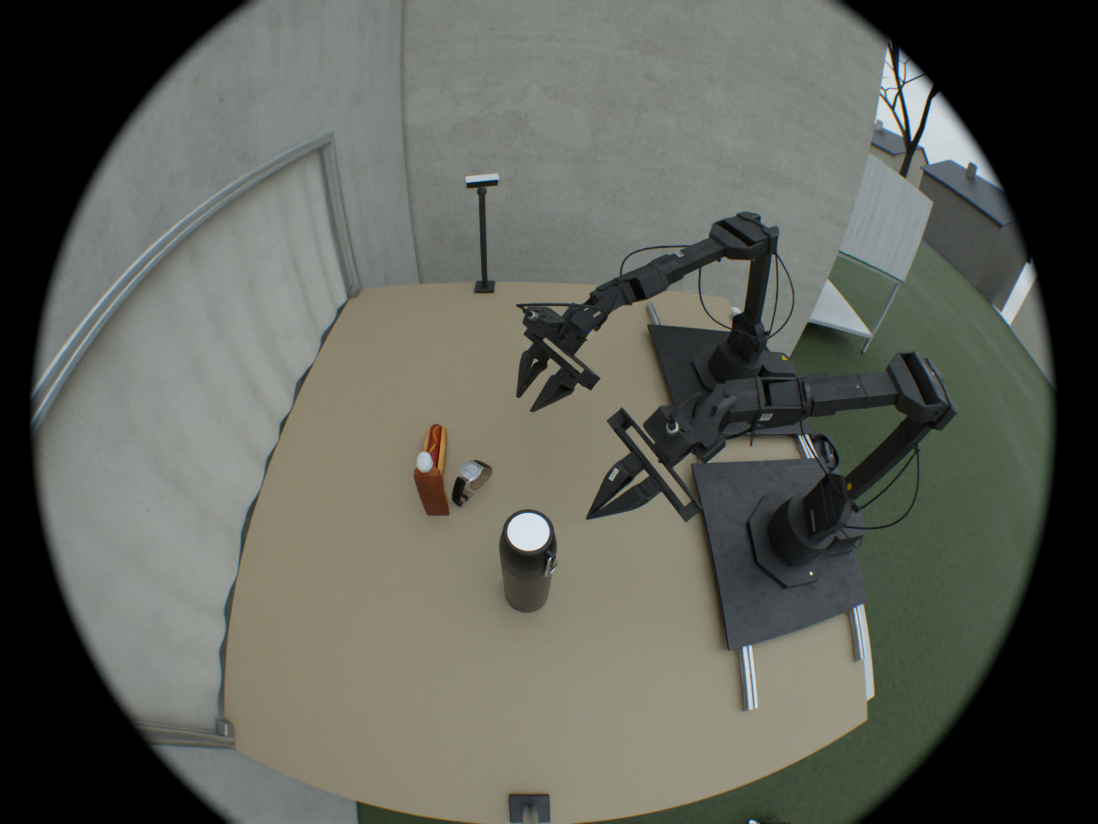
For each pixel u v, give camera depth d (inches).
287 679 17.49
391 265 62.26
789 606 21.73
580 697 19.37
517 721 18.19
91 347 8.09
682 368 36.78
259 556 23.05
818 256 70.81
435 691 19.04
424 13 33.99
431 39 39.17
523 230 72.39
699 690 19.29
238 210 20.18
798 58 33.98
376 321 41.34
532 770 15.93
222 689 16.61
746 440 32.72
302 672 18.15
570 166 61.69
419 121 52.86
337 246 40.32
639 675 20.27
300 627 20.28
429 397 34.21
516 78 47.53
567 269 79.51
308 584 22.46
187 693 11.26
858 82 32.06
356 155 40.14
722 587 23.09
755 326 30.27
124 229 9.16
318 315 38.21
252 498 25.91
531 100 51.18
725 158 57.18
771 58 36.41
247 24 9.11
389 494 27.83
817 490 22.33
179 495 16.51
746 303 30.06
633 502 16.60
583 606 23.37
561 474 29.84
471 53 42.73
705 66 42.12
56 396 5.59
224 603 19.71
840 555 23.96
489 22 37.52
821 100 40.21
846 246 75.36
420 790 14.08
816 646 20.17
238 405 24.38
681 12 33.03
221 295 20.68
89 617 5.50
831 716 15.80
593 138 57.04
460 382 35.54
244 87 14.14
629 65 44.55
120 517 10.46
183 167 12.48
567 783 15.31
